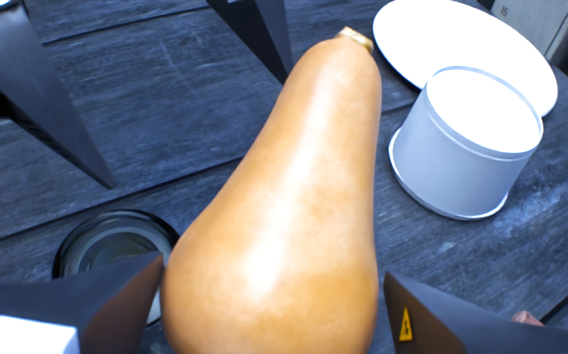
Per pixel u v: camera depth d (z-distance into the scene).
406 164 0.350
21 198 0.311
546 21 0.580
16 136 0.346
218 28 0.467
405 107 0.421
